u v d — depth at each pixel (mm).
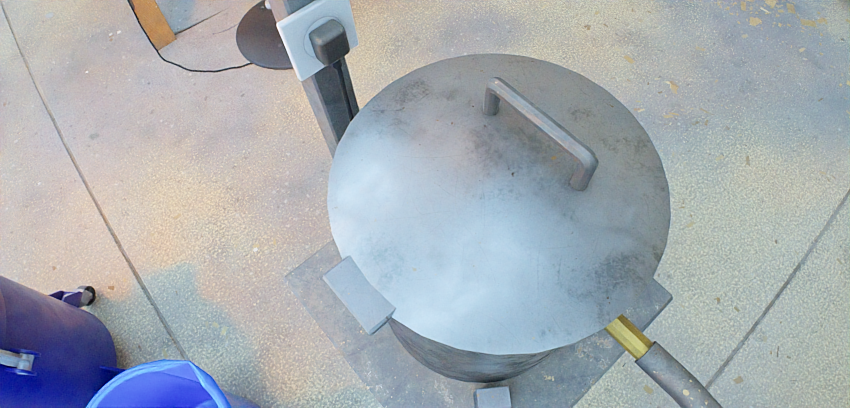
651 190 384
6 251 1084
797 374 908
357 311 351
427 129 410
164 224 1105
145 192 1146
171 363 703
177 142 1209
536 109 363
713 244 1043
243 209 1117
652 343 382
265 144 1197
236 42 1337
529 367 547
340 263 368
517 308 342
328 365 954
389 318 351
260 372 950
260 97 1265
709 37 1322
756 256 1026
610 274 351
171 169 1173
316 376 944
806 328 949
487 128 405
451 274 353
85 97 1294
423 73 448
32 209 1135
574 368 638
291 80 1288
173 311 1010
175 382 776
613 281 350
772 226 1057
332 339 666
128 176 1168
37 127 1254
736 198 1089
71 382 770
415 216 373
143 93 1289
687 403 358
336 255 720
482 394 565
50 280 1048
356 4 1413
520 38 1332
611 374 929
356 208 382
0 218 1126
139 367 698
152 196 1140
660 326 967
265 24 1341
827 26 1344
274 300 1017
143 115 1254
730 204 1085
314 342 975
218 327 993
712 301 986
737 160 1138
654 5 1383
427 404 623
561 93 426
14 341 655
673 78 1256
